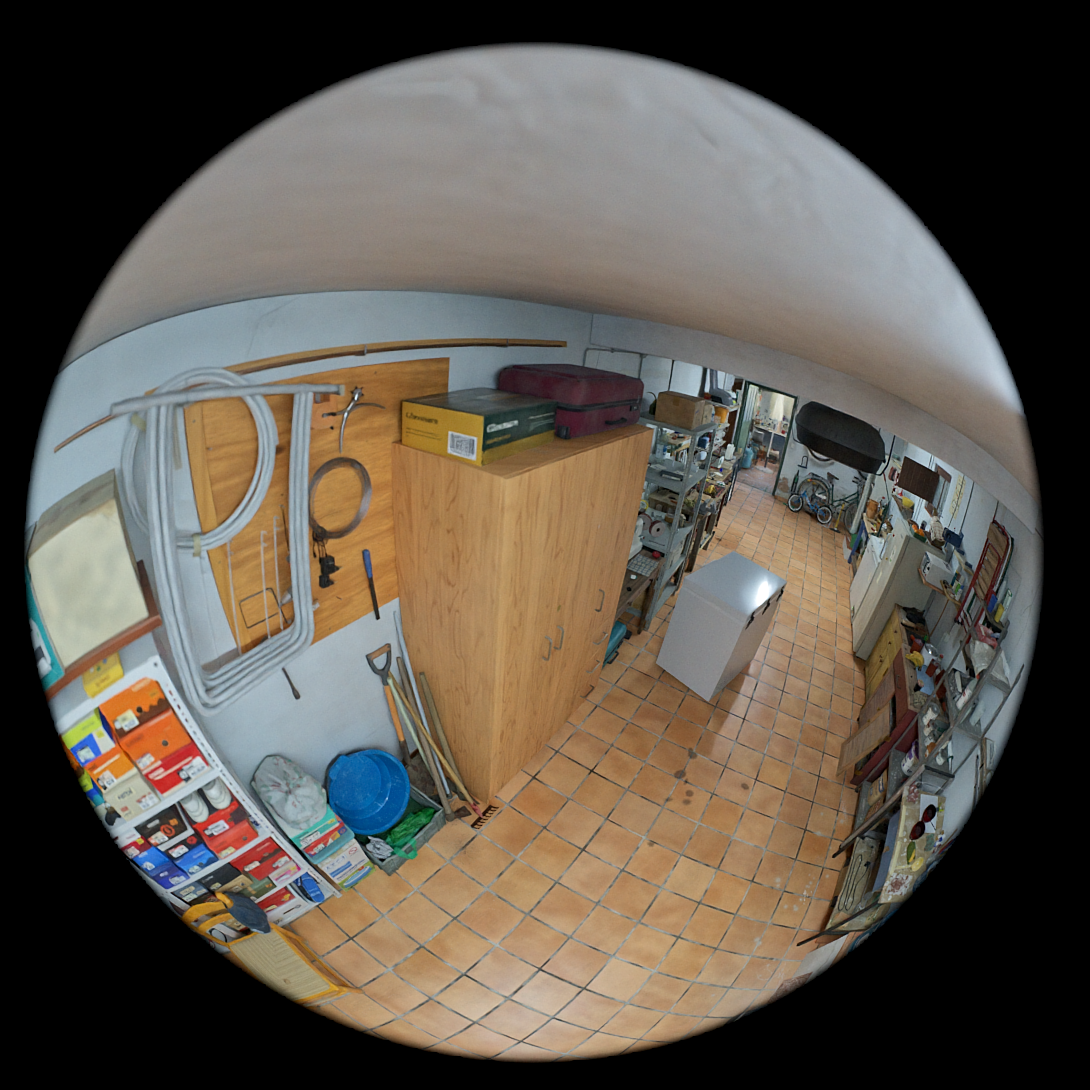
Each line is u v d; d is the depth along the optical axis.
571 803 2.281
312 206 0.241
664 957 1.330
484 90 0.091
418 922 1.487
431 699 1.995
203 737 0.795
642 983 1.181
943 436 1.346
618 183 0.218
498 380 1.922
